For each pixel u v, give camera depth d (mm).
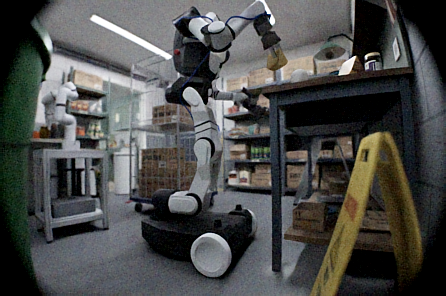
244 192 3352
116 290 788
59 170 2894
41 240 1227
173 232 1074
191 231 1075
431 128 570
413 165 685
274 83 3034
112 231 1521
